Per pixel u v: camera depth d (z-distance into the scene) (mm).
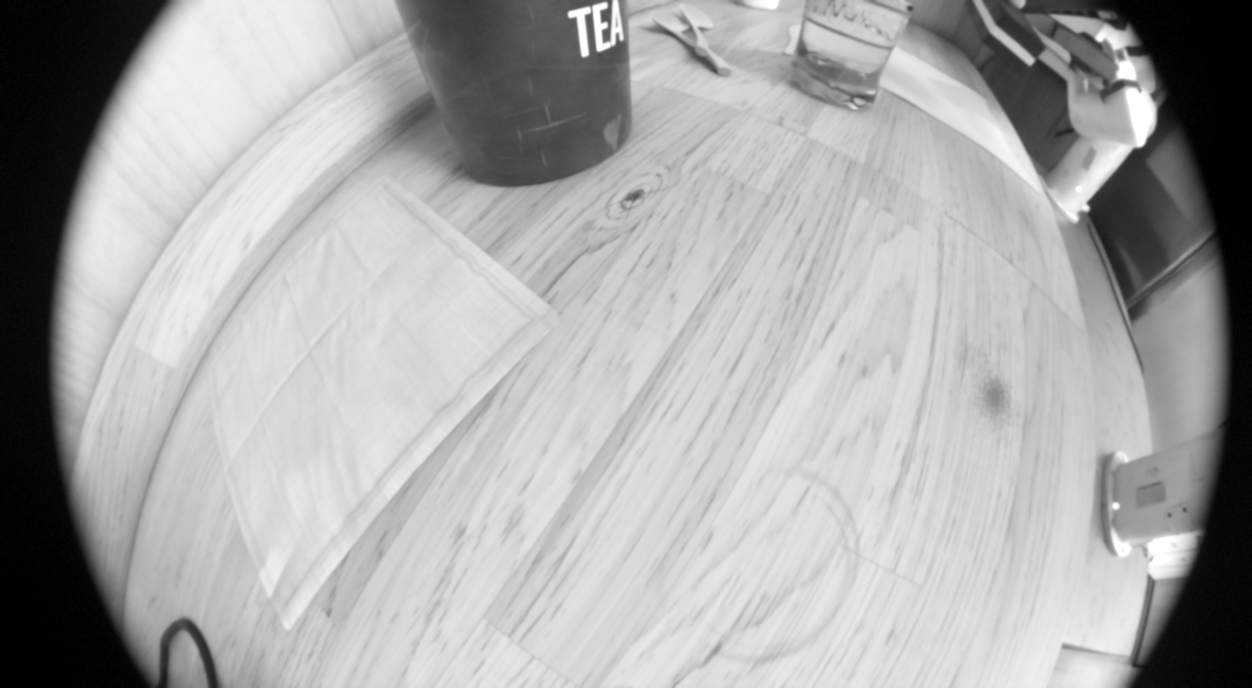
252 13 59
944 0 423
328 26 110
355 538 92
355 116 162
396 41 150
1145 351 232
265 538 87
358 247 150
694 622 85
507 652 81
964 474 97
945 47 445
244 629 66
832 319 126
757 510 99
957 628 73
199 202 93
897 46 340
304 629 74
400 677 73
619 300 130
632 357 121
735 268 136
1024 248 149
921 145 190
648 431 110
